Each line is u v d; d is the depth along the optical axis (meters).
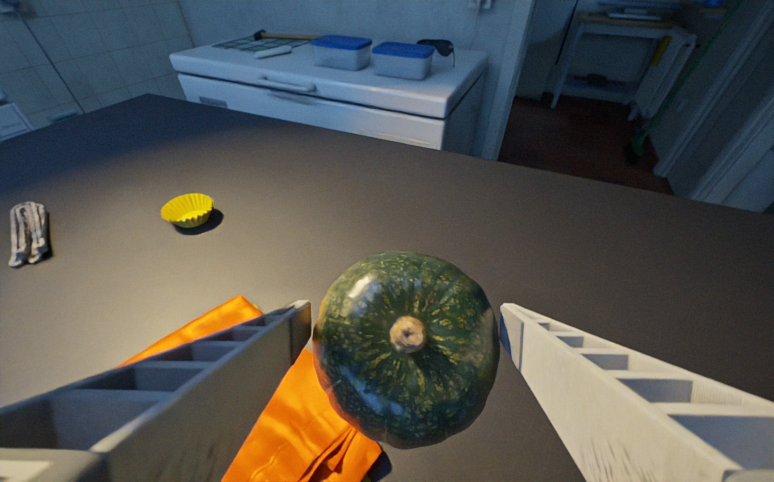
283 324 0.098
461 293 0.109
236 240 0.531
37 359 0.372
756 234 0.577
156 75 1.695
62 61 1.348
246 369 0.075
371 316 0.105
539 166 2.325
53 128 0.832
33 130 0.820
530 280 0.482
